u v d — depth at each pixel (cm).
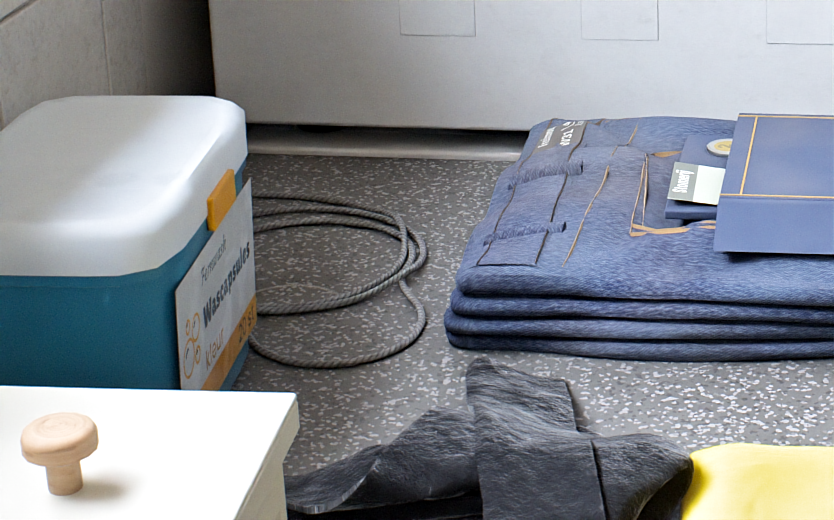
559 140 118.9
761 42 127.9
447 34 129.3
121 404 72.9
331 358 101.8
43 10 112.9
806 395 98.0
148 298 86.0
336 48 130.3
